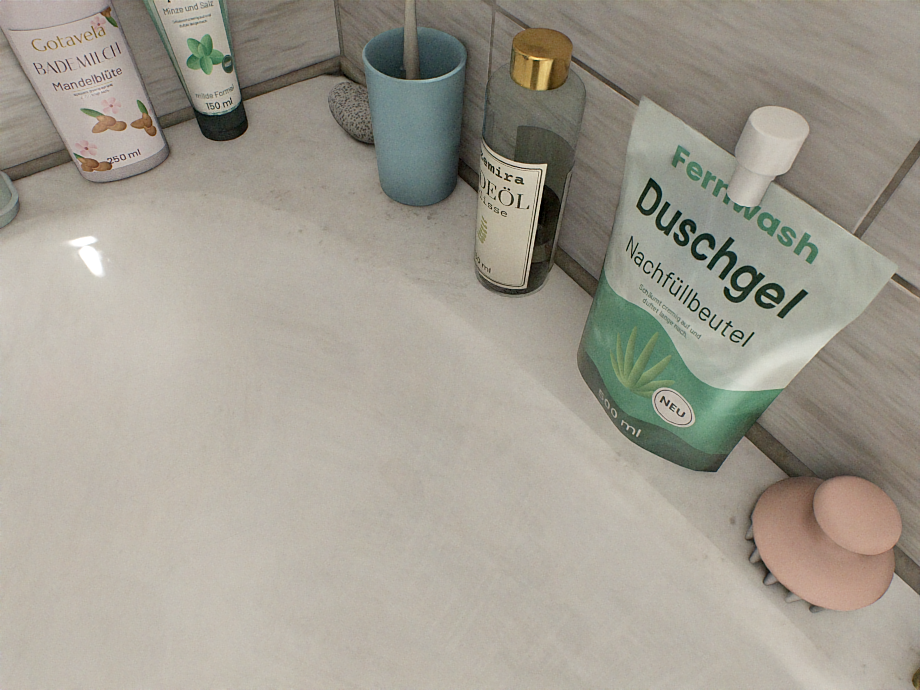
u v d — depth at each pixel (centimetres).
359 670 63.3
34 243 46.9
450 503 50.3
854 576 30.5
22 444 48.7
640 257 31.2
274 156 52.3
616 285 33.6
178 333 51.7
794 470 36.7
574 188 42.2
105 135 46.8
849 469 34.4
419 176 46.7
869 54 24.3
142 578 54.7
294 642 61.8
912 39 22.9
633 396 35.5
